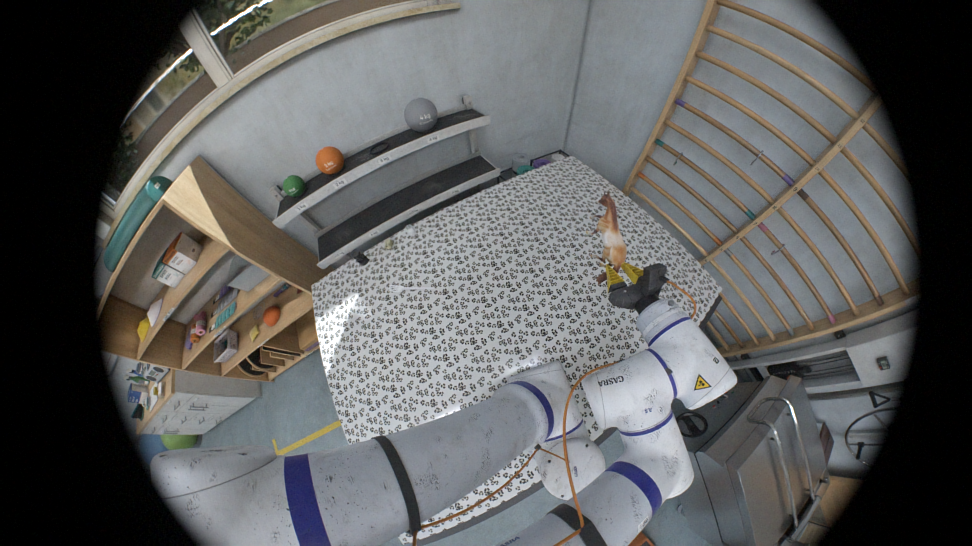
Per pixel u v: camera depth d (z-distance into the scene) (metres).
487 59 0.927
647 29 0.685
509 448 0.278
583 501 0.173
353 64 0.609
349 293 0.865
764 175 0.656
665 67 0.777
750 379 1.129
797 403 0.481
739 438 0.570
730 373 0.206
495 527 0.887
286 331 1.298
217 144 0.414
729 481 0.452
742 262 0.987
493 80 1.061
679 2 0.445
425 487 0.166
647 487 0.169
